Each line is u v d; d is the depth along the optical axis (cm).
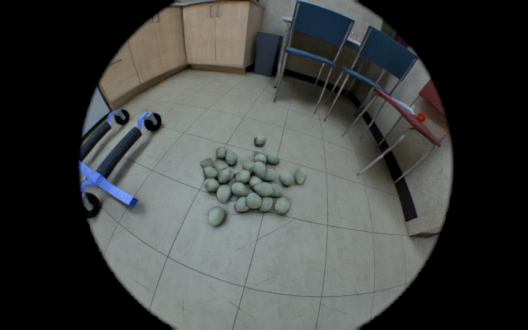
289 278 37.8
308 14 52.7
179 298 26.9
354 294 34.0
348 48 121.8
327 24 55.2
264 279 36.7
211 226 44.8
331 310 30.4
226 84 122.0
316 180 66.2
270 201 49.9
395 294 31.1
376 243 48.5
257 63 145.5
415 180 58.5
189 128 73.9
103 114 62.3
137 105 83.0
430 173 47.6
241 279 35.6
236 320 26.4
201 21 92.6
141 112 77.7
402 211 62.5
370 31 44.8
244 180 54.2
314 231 49.9
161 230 39.1
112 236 30.4
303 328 26.1
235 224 47.1
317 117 108.2
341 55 132.4
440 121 41.2
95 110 53.3
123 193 35.3
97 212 32.0
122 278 23.1
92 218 29.8
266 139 78.3
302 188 61.9
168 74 124.4
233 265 38.1
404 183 67.3
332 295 34.2
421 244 47.9
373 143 104.5
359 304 30.9
